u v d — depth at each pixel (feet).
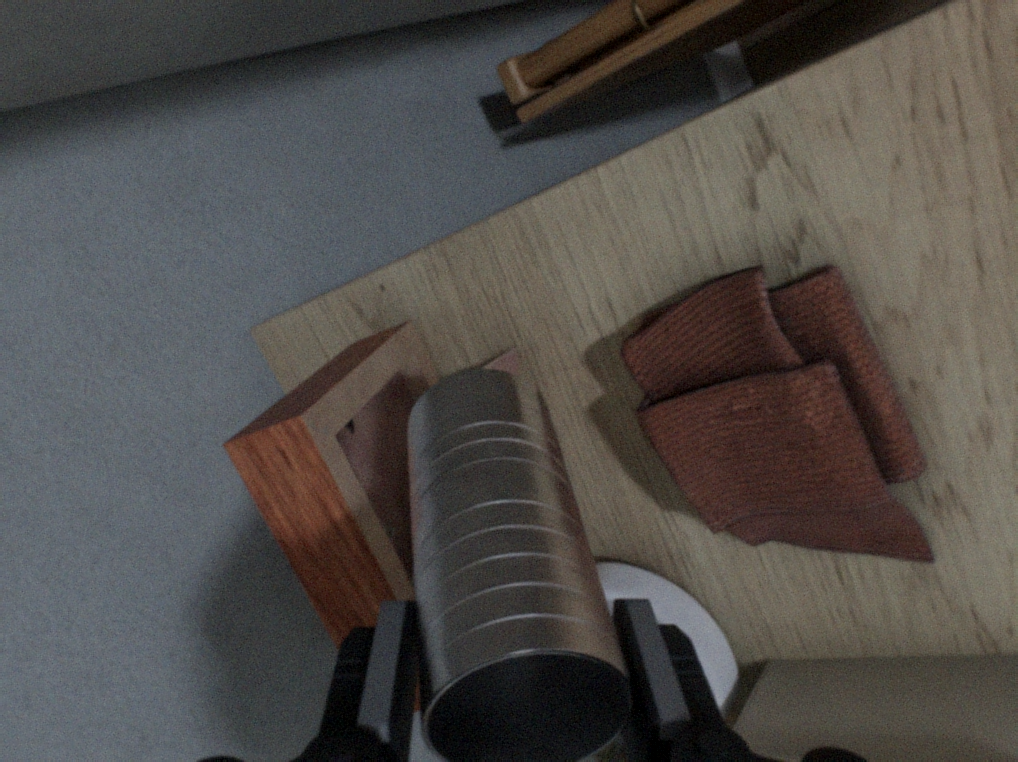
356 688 0.465
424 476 0.578
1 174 1.416
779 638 1.194
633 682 0.474
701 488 0.999
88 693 1.378
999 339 0.825
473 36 2.404
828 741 1.010
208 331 1.651
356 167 2.001
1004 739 0.875
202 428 1.608
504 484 0.532
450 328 1.297
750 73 3.665
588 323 1.128
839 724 1.027
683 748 0.402
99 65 1.395
